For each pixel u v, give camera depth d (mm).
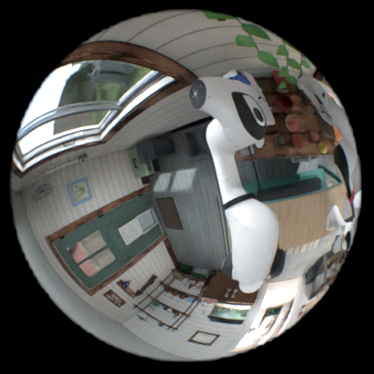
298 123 328
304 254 1024
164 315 1336
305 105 179
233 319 802
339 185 265
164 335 735
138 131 1146
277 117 425
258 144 513
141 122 915
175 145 1724
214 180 1594
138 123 913
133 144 1700
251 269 182
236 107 182
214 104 190
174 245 2485
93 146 968
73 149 684
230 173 294
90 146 872
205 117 1244
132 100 575
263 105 269
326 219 391
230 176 292
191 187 1808
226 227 1704
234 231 227
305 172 826
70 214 1032
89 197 1308
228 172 293
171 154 1806
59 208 889
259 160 1222
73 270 786
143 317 1104
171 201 2089
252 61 237
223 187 288
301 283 808
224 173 291
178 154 1746
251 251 184
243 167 1350
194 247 2190
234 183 291
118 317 919
